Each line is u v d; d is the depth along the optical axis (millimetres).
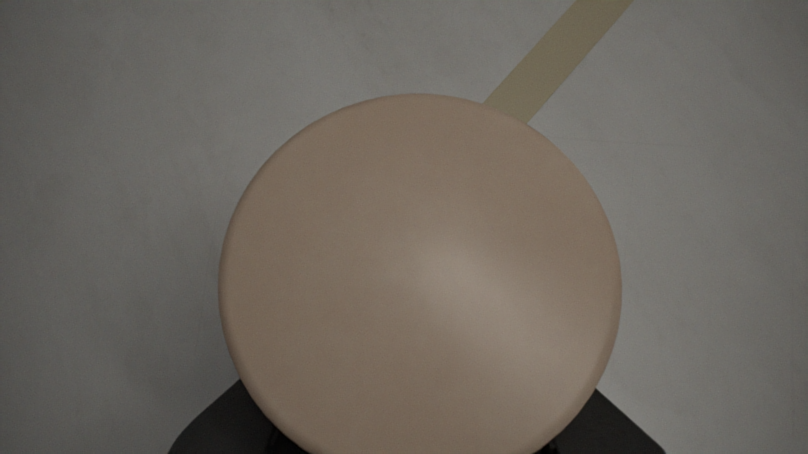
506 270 93
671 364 196
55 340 201
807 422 190
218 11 244
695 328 200
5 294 206
